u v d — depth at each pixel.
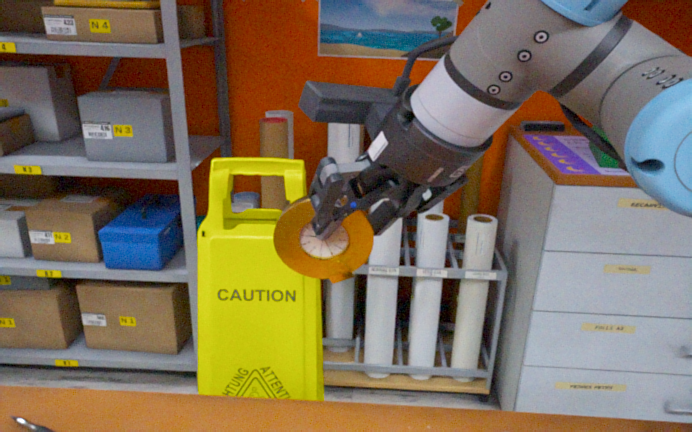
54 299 1.853
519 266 1.706
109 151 1.655
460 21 1.824
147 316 1.861
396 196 0.489
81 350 1.928
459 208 2.077
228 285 1.276
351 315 1.996
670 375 1.600
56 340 1.916
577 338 1.570
